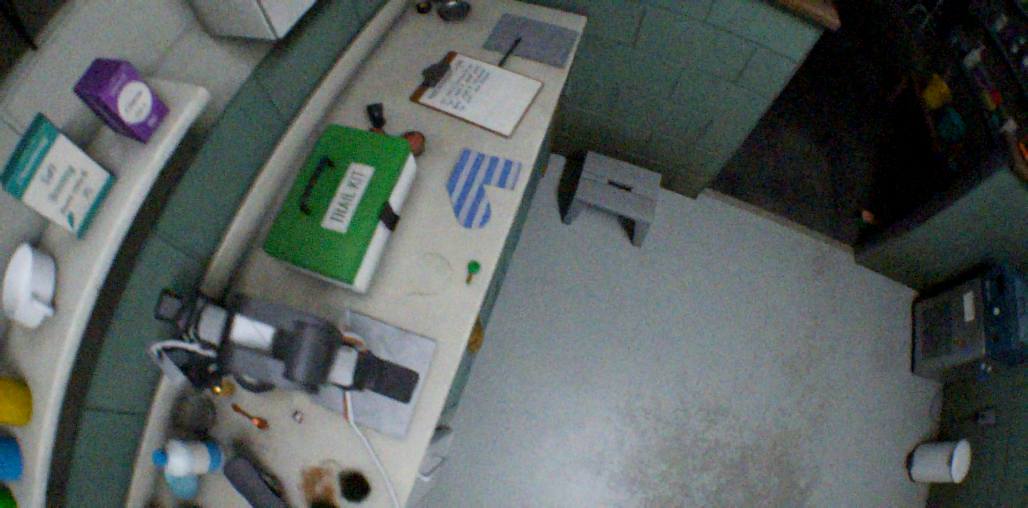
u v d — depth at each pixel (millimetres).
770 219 1937
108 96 329
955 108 1719
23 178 248
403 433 744
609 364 1668
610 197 1713
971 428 1092
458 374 1209
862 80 2461
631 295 1788
